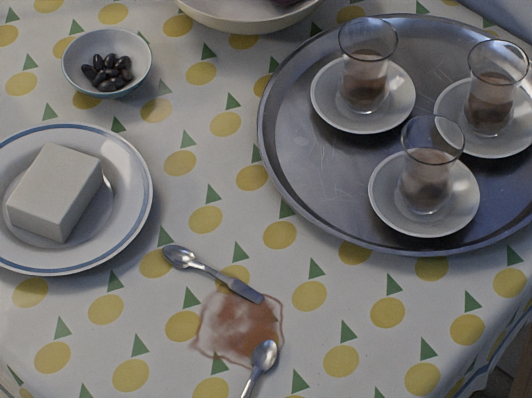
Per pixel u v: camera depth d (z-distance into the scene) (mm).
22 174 1314
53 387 1179
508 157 1332
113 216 1279
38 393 1181
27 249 1251
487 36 1411
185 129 1356
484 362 1260
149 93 1385
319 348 1204
